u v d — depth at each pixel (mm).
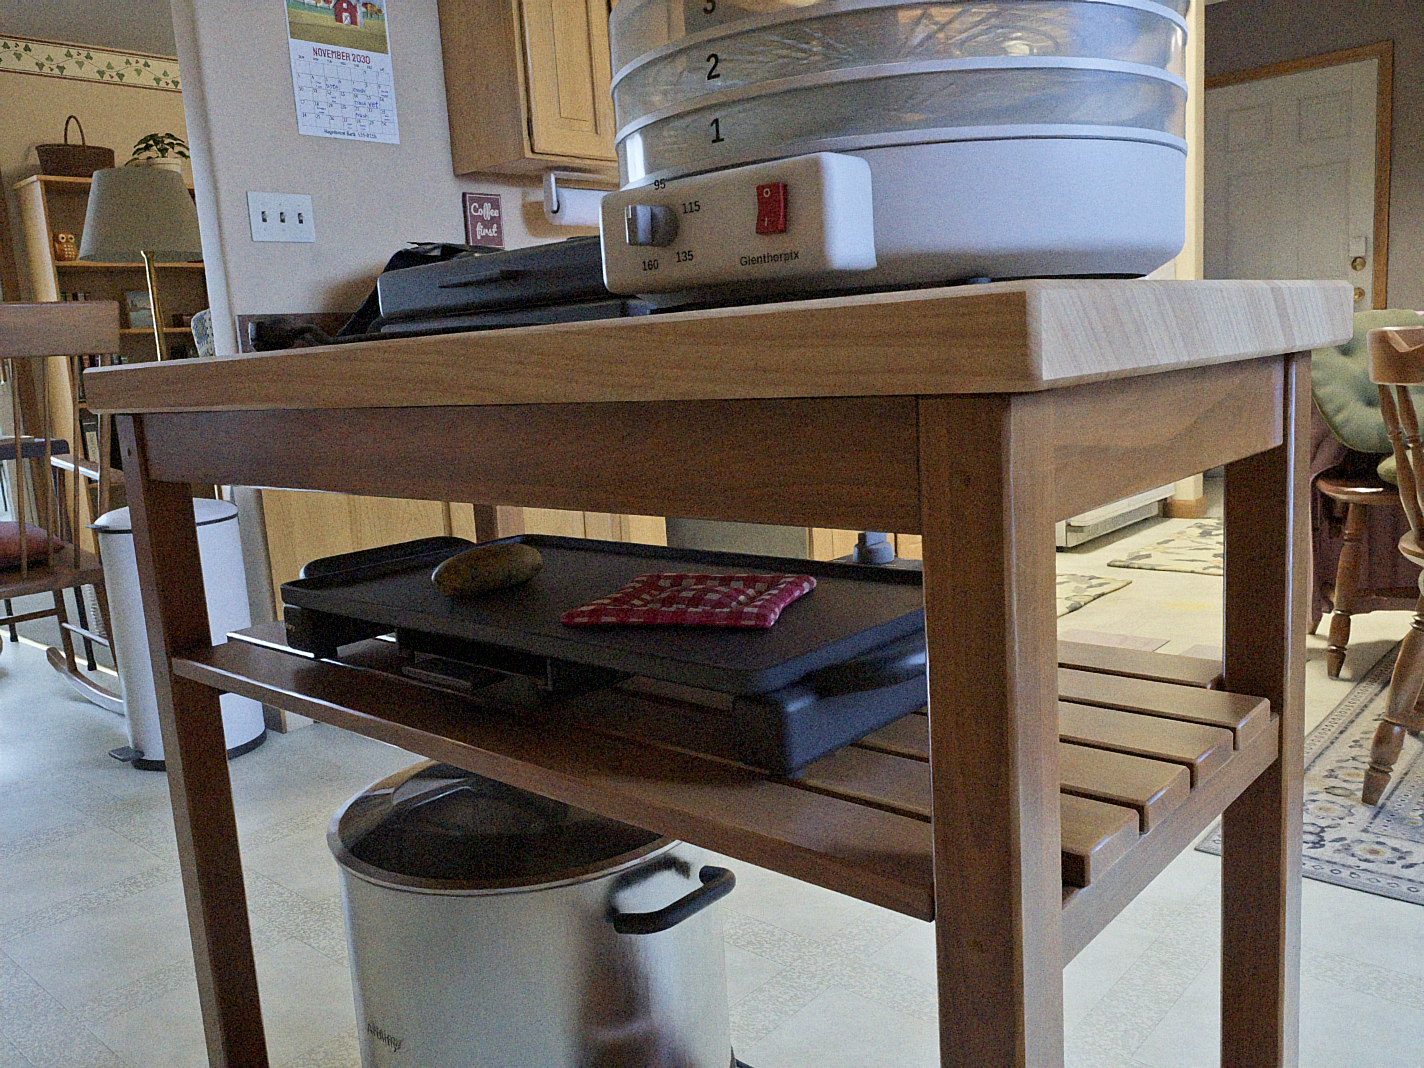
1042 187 537
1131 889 572
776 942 1686
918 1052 1406
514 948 878
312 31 2771
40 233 5006
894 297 447
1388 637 3037
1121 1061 1365
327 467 789
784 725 608
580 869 883
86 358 5156
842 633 708
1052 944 495
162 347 3725
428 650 837
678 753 695
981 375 425
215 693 1048
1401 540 2037
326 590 955
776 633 718
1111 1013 1461
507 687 756
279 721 2815
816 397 503
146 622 1033
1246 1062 796
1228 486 743
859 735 658
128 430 992
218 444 893
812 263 522
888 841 548
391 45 2933
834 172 512
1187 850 1895
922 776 626
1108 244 558
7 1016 1618
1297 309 638
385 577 997
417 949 893
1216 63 5879
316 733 2802
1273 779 753
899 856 531
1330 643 2731
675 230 566
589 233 3465
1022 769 464
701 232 559
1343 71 5510
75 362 2729
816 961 1628
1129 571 4039
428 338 657
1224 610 758
